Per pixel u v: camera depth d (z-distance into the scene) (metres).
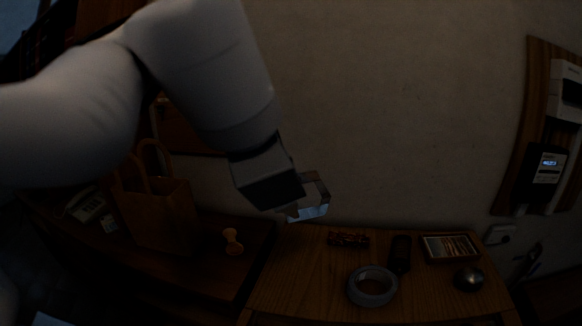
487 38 0.439
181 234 0.544
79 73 0.067
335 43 0.535
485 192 0.612
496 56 0.453
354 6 0.484
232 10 0.106
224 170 0.746
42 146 0.060
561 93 0.374
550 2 0.305
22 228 1.356
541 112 0.459
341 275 0.520
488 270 0.459
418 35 0.484
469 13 0.422
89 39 0.093
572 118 0.386
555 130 0.462
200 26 0.098
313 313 0.407
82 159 0.077
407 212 0.690
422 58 0.507
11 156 0.052
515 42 0.417
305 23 0.525
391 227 0.723
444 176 0.620
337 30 0.519
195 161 0.755
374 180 0.666
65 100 0.061
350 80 0.567
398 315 0.382
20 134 0.051
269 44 0.563
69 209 0.667
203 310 0.742
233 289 0.485
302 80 0.589
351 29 0.512
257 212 0.792
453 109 0.542
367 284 0.484
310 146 0.660
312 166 0.684
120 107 0.086
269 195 0.205
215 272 0.537
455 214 0.662
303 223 0.744
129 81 0.099
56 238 0.715
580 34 0.306
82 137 0.071
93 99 0.071
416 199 0.666
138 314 0.853
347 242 0.620
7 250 0.948
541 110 0.456
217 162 0.739
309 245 0.637
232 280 0.515
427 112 0.561
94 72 0.074
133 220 0.547
